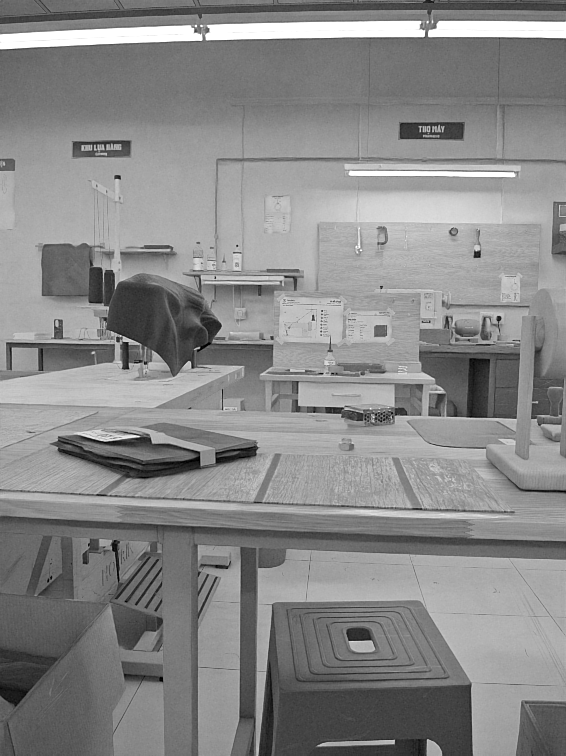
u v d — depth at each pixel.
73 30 3.179
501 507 0.562
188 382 1.702
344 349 2.878
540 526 0.528
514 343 4.089
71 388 1.498
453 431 0.974
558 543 0.564
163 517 0.556
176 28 3.188
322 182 4.735
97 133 4.847
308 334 2.885
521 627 1.876
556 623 1.901
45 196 4.926
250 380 4.916
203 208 4.829
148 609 1.755
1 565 1.688
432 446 0.857
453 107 4.604
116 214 2.317
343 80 4.654
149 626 1.721
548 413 4.079
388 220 4.718
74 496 0.580
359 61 4.632
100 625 1.161
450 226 4.648
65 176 4.899
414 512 0.551
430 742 1.340
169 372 1.994
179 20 3.151
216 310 4.890
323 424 1.030
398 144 4.662
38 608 1.240
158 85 4.774
